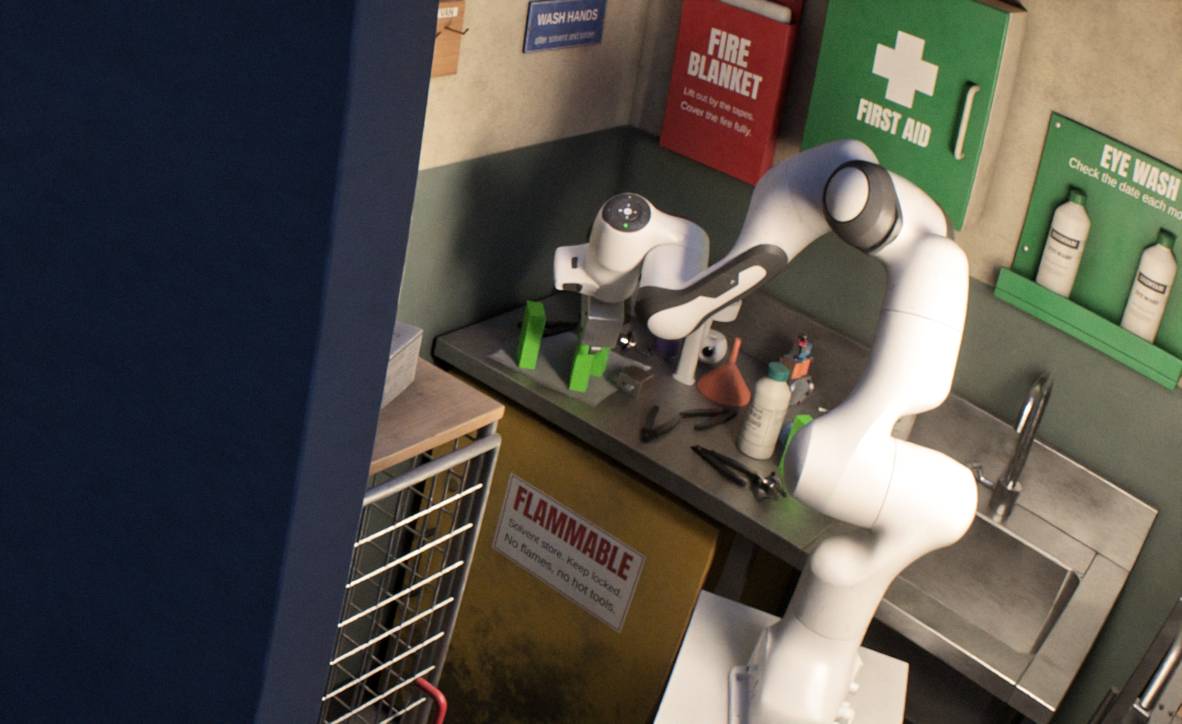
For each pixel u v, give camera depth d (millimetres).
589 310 1850
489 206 2158
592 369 2093
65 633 544
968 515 1211
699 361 2154
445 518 2328
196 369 432
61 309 482
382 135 365
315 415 400
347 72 346
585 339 1899
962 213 1640
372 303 395
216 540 449
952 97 1607
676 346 2147
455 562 1387
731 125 2063
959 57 1577
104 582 510
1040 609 1631
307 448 405
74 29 431
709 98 2087
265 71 370
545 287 2368
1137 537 1531
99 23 421
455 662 2383
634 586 1977
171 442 453
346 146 357
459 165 2065
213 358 424
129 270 445
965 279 1236
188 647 479
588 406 2007
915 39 1636
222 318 415
